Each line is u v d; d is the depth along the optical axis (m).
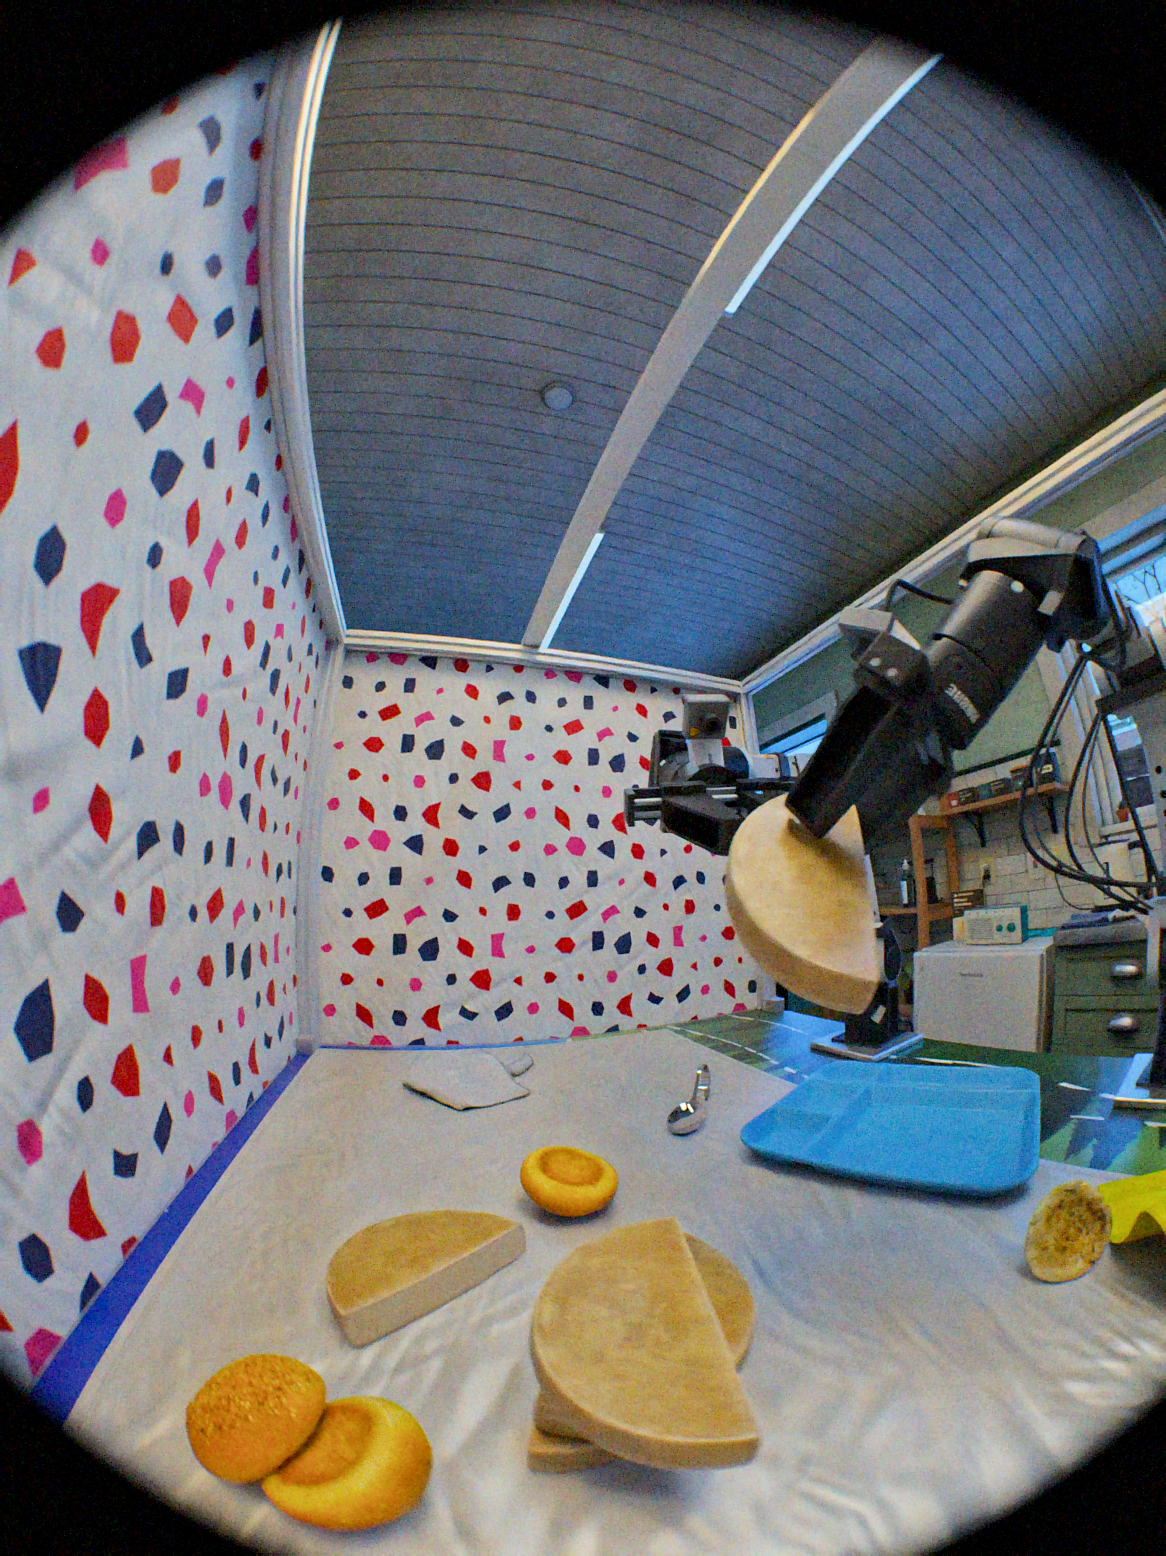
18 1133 0.070
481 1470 0.051
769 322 0.892
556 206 0.555
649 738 0.959
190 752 0.311
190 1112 0.248
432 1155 0.349
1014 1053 0.403
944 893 1.733
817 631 0.802
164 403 0.149
